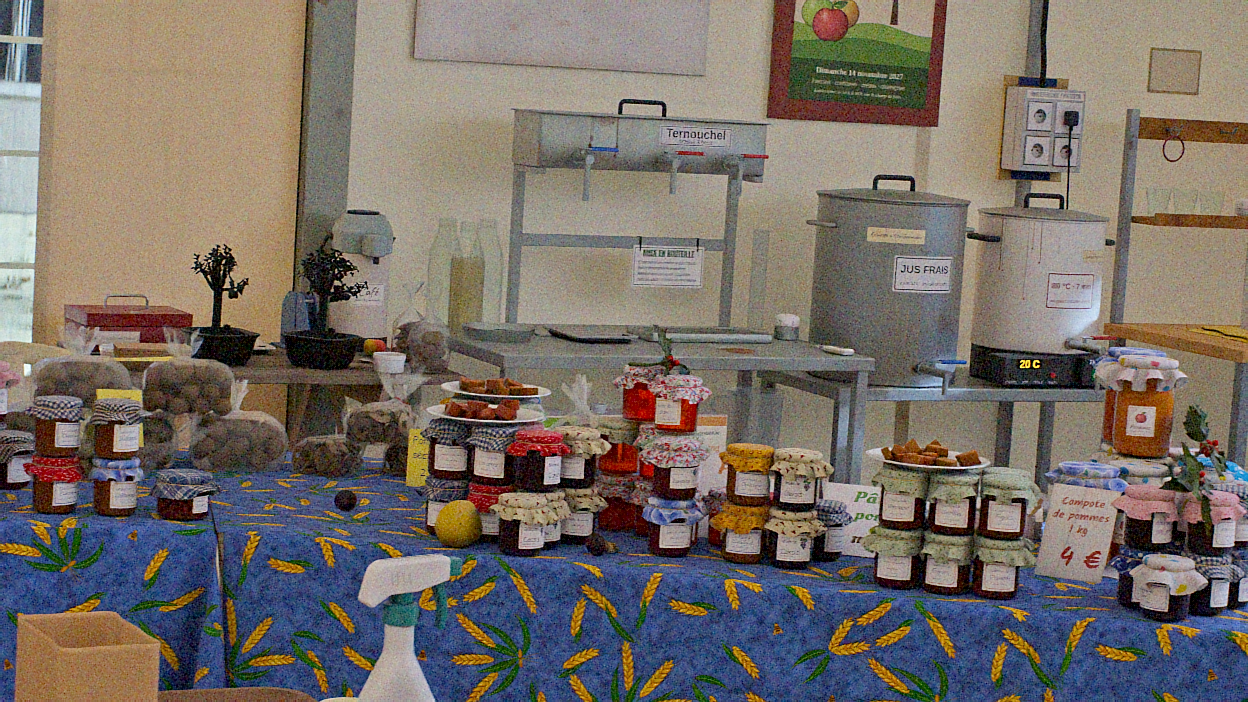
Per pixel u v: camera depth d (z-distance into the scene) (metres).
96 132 6.367
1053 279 6.936
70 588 4.034
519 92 6.807
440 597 2.534
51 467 4.074
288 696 2.997
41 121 6.303
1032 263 6.937
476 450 4.071
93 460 4.104
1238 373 6.956
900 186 7.305
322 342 6.036
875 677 3.870
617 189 6.950
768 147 7.120
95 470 4.091
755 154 6.705
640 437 4.194
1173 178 7.671
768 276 7.168
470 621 3.993
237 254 6.549
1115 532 4.204
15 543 4.006
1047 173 7.402
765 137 6.759
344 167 6.574
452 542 4.015
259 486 4.460
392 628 2.512
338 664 4.038
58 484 4.078
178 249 6.489
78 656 2.331
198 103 6.466
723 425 6.443
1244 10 7.702
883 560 3.913
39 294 6.352
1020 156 7.253
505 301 6.865
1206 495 3.843
